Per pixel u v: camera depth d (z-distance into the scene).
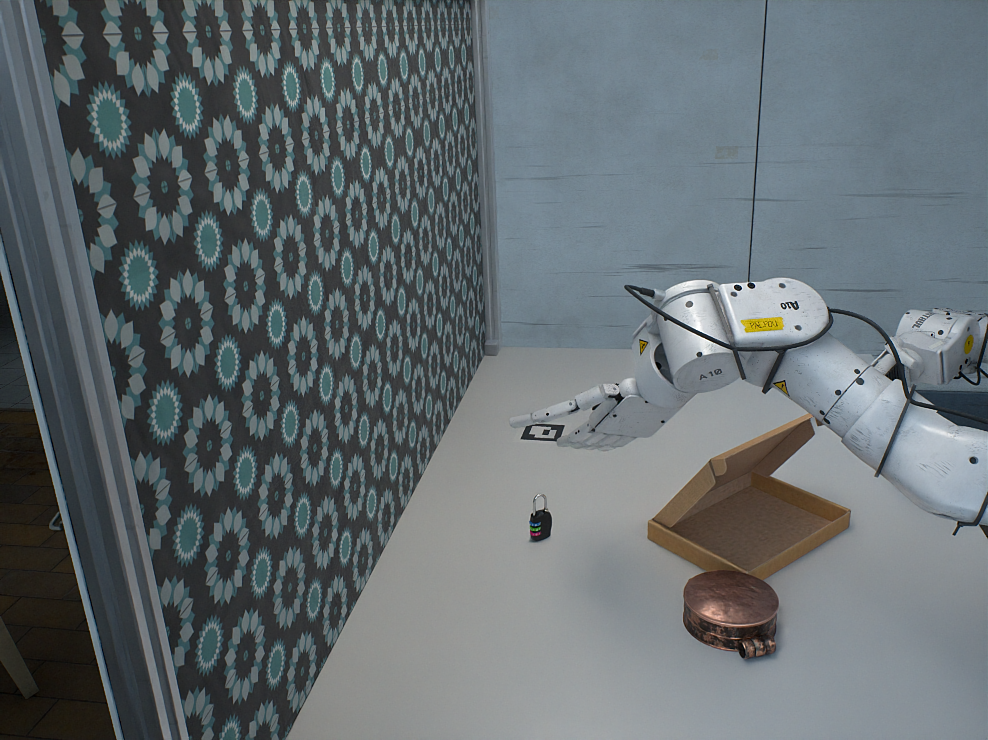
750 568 1.139
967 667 0.955
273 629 0.862
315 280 0.947
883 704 0.909
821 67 2.796
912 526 1.219
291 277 0.884
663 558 1.170
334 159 0.995
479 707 0.927
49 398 0.524
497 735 0.890
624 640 1.018
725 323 0.894
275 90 0.837
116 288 0.596
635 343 1.002
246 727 0.808
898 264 2.974
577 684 0.954
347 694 0.953
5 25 0.448
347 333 1.051
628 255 3.115
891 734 0.871
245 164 0.779
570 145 3.012
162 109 0.646
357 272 1.081
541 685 0.954
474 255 1.785
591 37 2.877
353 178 1.059
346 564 1.067
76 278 0.513
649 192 3.025
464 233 1.686
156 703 0.603
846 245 2.979
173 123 0.662
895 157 2.855
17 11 0.461
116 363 0.598
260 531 0.828
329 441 1.001
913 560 1.144
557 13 2.868
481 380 1.782
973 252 2.920
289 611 0.900
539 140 3.023
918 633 1.010
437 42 1.444
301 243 0.907
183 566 0.691
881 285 3.008
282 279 0.863
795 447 1.247
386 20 1.172
